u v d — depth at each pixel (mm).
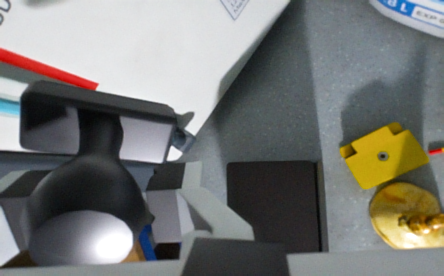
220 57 268
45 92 96
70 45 154
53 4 135
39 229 58
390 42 283
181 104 268
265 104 329
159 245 1394
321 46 311
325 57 307
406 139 250
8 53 134
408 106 269
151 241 1412
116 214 62
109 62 179
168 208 74
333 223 282
